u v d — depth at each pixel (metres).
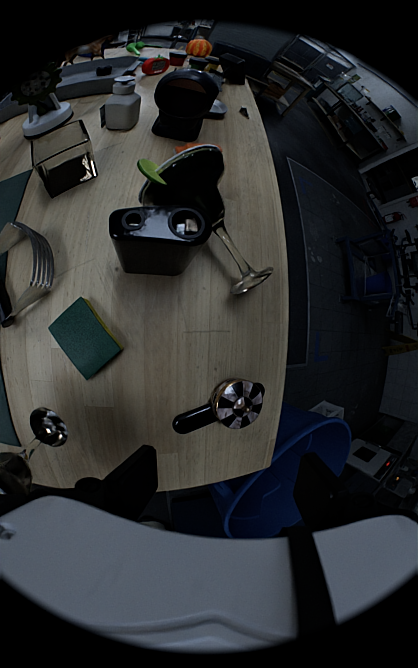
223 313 0.258
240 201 0.259
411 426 1.443
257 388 0.241
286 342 0.297
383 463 1.075
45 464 0.179
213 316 0.254
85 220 0.189
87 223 0.191
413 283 1.677
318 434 0.743
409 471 1.149
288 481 0.759
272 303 0.284
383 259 2.037
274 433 0.304
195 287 0.244
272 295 0.283
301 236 1.391
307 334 1.437
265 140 0.274
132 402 0.225
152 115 0.191
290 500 0.648
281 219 0.286
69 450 0.195
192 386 0.250
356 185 1.900
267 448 0.302
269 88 0.916
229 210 0.254
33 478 0.167
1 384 0.156
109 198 0.196
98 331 0.187
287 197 1.338
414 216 1.330
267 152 0.275
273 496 0.711
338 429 0.597
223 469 0.275
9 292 0.159
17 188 0.133
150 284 0.225
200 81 0.089
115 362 0.217
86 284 0.199
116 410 0.218
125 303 0.217
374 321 1.916
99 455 0.210
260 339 0.280
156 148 0.207
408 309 1.258
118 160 0.190
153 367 0.232
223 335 0.260
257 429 0.290
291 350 1.386
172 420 0.243
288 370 1.388
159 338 0.233
